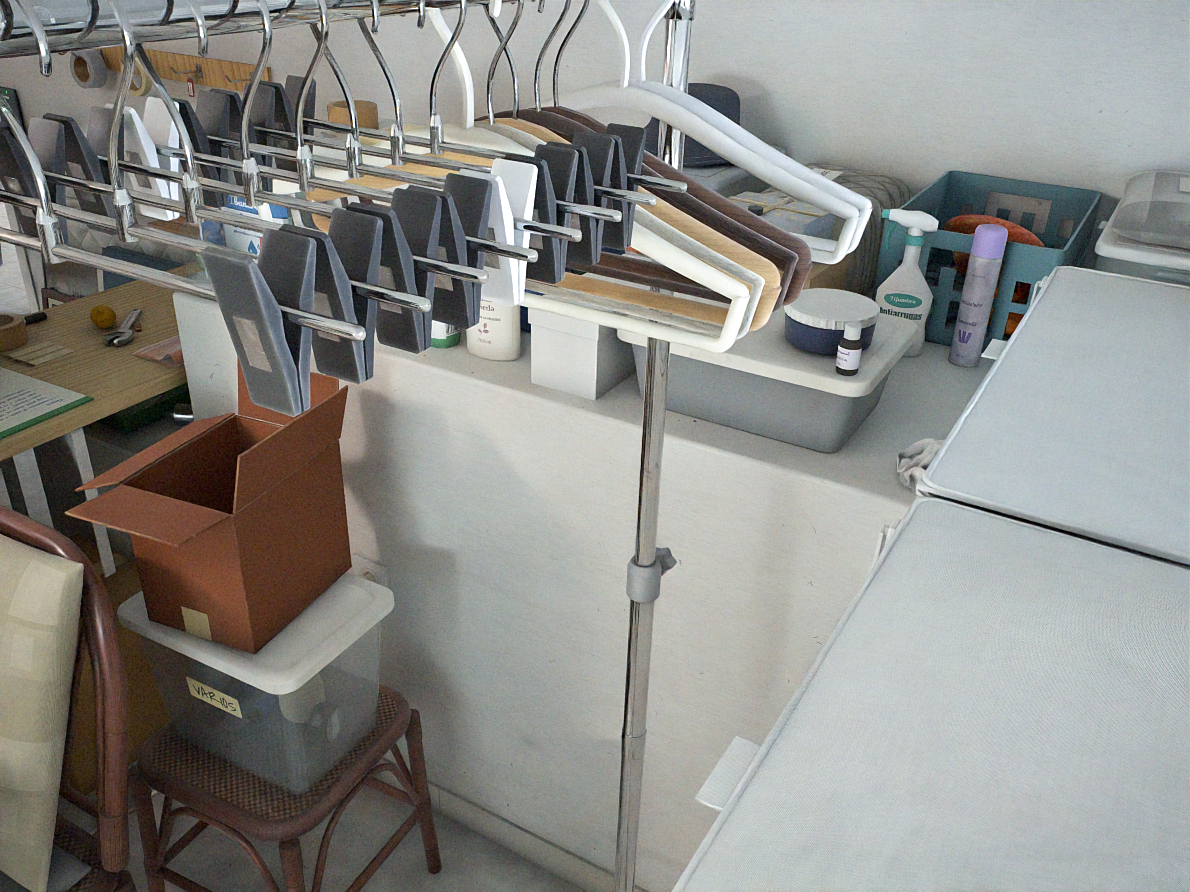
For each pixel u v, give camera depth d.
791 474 1.413
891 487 1.380
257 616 1.512
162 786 1.660
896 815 0.381
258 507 1.461
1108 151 2.009
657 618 1.646
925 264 1.789
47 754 1.377
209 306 1.901
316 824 1.618
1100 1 1.918
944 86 2.111
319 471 1.583
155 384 1.997
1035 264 1.698
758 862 0.371
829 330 1.410
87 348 2.122
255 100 0.665
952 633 0.482
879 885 0.350
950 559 0.543
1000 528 0.571
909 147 2.193
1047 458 0.651
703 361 1.474
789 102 2.284
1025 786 0.389
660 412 1.035
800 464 1.428
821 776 0.407
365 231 0.411
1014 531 0.568
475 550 1.800
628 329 0.653
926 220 1.677
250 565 1.471
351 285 0.407
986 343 1.791
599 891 1.999
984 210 2.148
